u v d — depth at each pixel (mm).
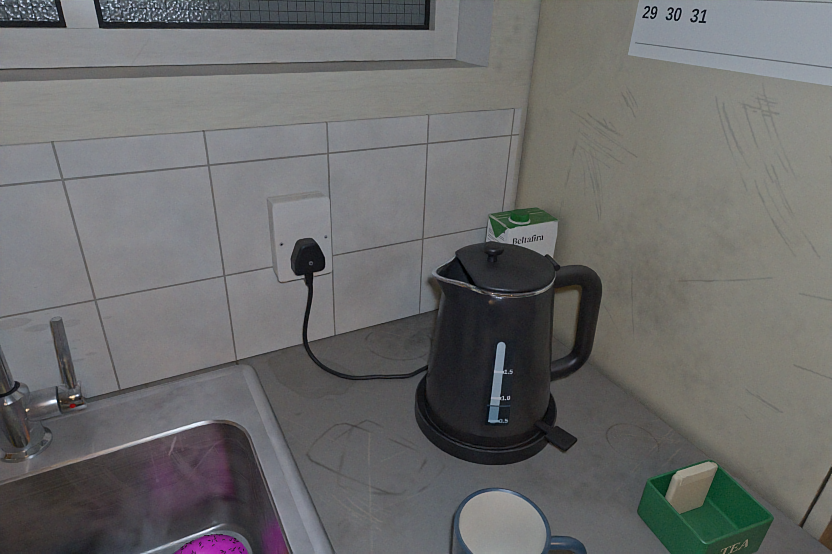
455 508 578
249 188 687
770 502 615
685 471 549
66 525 636
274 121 676
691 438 693
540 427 635
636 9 646
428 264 879
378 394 735
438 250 877
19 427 597
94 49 628
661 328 702
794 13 501
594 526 565
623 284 744
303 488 589
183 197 653
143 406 693
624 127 693
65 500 624
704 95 592
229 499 724
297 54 736
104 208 617
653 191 673
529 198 885
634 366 755
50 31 602
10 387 586
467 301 580
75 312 650
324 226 721
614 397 748
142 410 686
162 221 653
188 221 668
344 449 645
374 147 745
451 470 624
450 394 628
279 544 564
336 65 739
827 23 479
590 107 736
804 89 506
